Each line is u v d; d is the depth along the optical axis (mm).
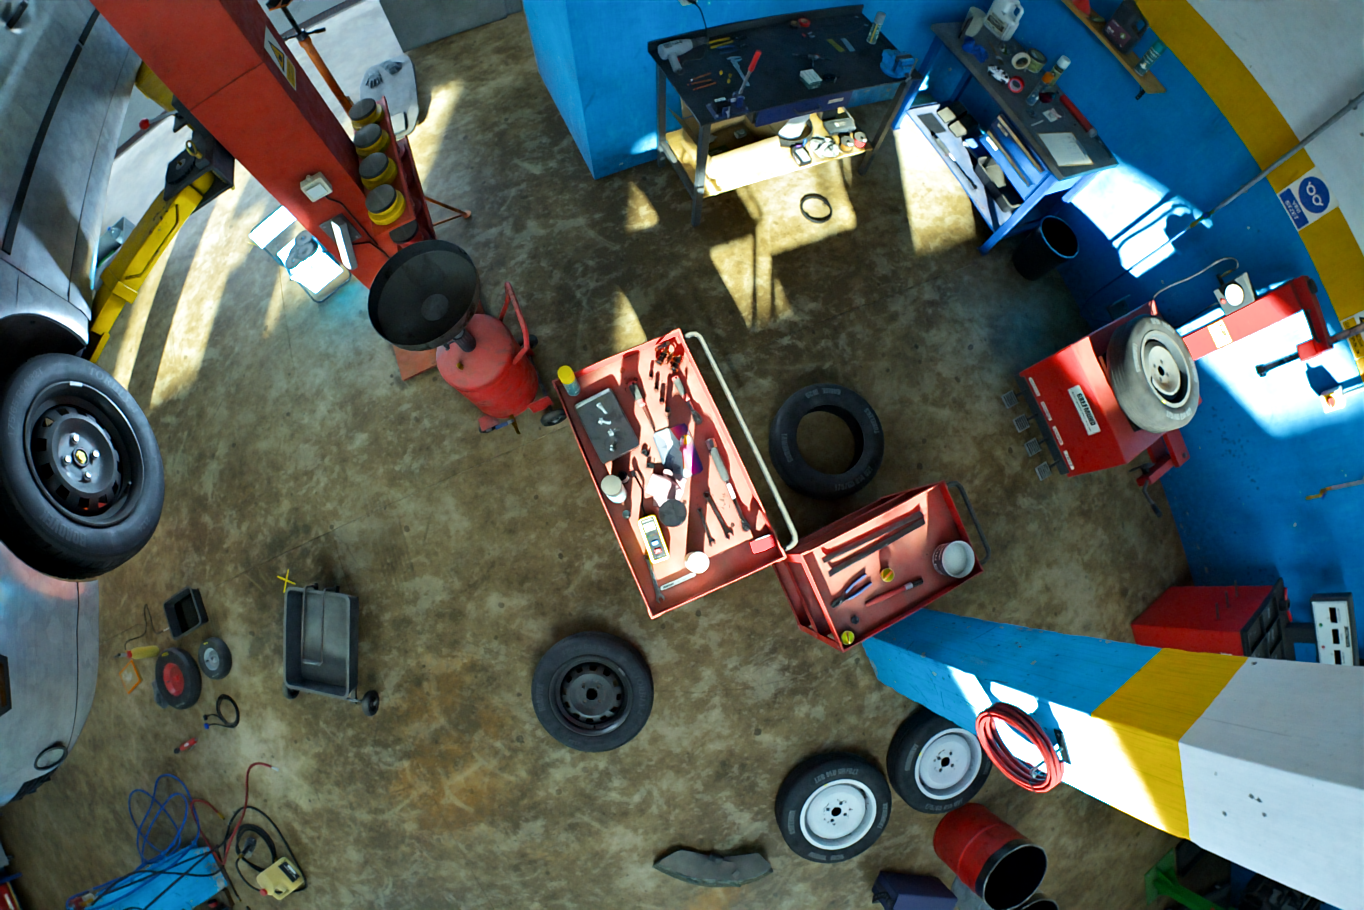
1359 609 1183
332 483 2623
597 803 2306
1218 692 652
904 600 1835
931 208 2953
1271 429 1690
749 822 2280
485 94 3152
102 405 952
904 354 2753
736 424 2677
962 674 1495
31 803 2036
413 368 2726
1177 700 729
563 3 1785
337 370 2751
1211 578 2301
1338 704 367
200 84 890
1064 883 2103
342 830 2237
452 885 2192
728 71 2128
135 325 2856
